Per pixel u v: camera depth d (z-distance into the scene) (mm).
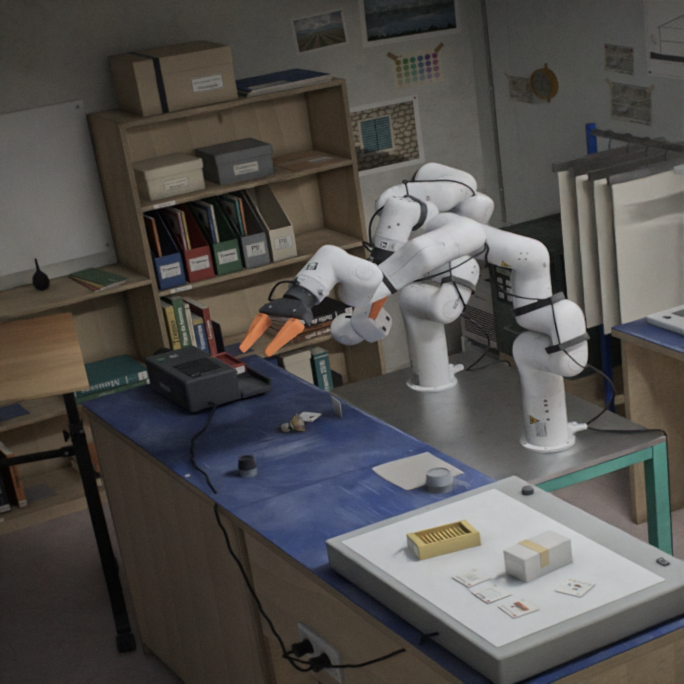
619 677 2592
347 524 3124
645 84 4958
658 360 4526
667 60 4828
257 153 5153
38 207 5065
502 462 3459
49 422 5339
